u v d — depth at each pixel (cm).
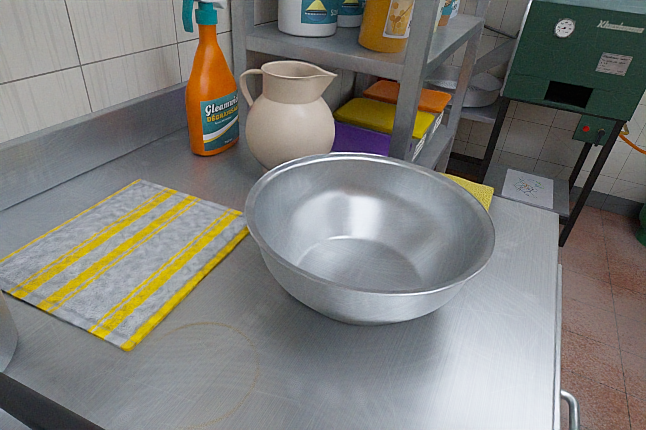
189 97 67.0
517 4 209.1
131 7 65.9
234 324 42.6
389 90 144.4
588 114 172.5
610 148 174.8
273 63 64.0
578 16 158.7
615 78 162.7
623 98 164.6
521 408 37.2
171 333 41.1
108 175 65.1
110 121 66.4
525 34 169.0
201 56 65.7
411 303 36.2
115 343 39.2
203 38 65.1
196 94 66.4
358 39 85.1
